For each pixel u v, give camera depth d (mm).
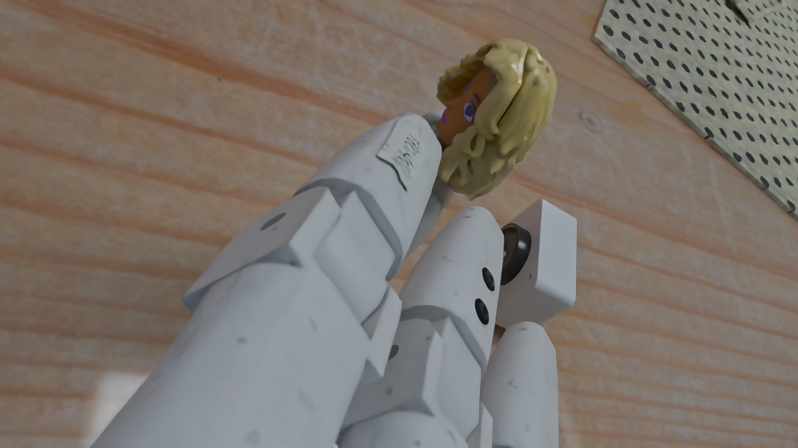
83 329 189
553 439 83
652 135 451
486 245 90
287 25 301
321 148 275
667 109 486
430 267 81
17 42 222
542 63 139
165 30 260
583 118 410
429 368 61
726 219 450
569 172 371
